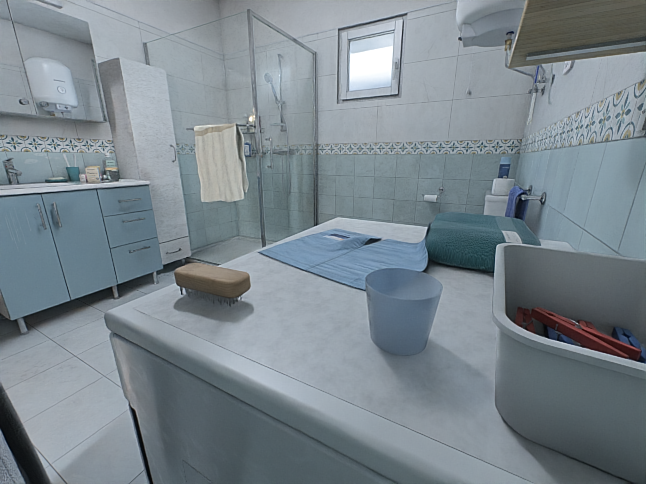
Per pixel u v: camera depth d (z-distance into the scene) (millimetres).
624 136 540
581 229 684
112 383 1306
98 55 2115
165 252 2482
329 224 715
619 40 460
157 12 2434
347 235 605
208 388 240
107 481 911
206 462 277
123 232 2016
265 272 413
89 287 1878
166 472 334
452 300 333
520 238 423
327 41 2507
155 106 2239
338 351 244
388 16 2229
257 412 216
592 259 267
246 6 2799
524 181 1637
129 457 984
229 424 238
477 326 281
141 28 2343
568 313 282
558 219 879
